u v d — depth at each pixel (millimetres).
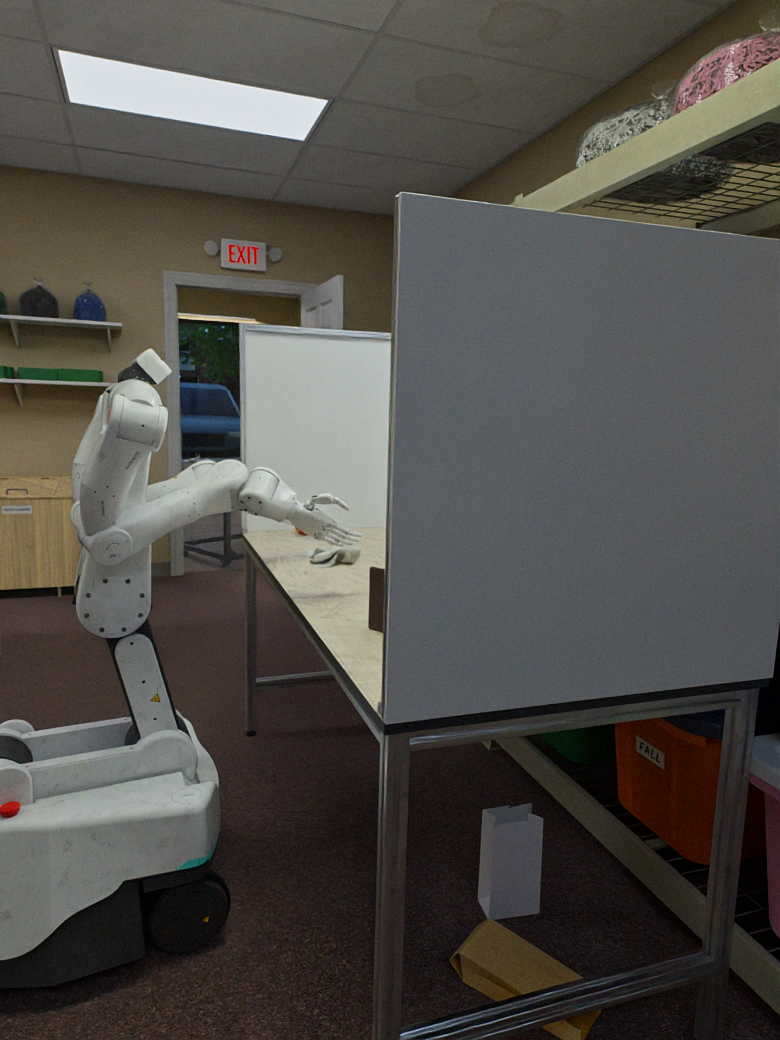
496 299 984
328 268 5156
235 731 2724
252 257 4925
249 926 1719
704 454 1145
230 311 9082
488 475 1026
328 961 1619
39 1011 1478
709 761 1701
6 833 1470
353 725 2801
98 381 4546
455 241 951
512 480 1040
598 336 1046
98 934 1503
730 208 2372
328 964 1610
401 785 1083
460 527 1025
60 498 4410
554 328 1021
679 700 1236
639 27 2649
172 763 1691
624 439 1091
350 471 2686
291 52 2892
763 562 1225
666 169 2007
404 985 1559
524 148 3812
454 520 1020
